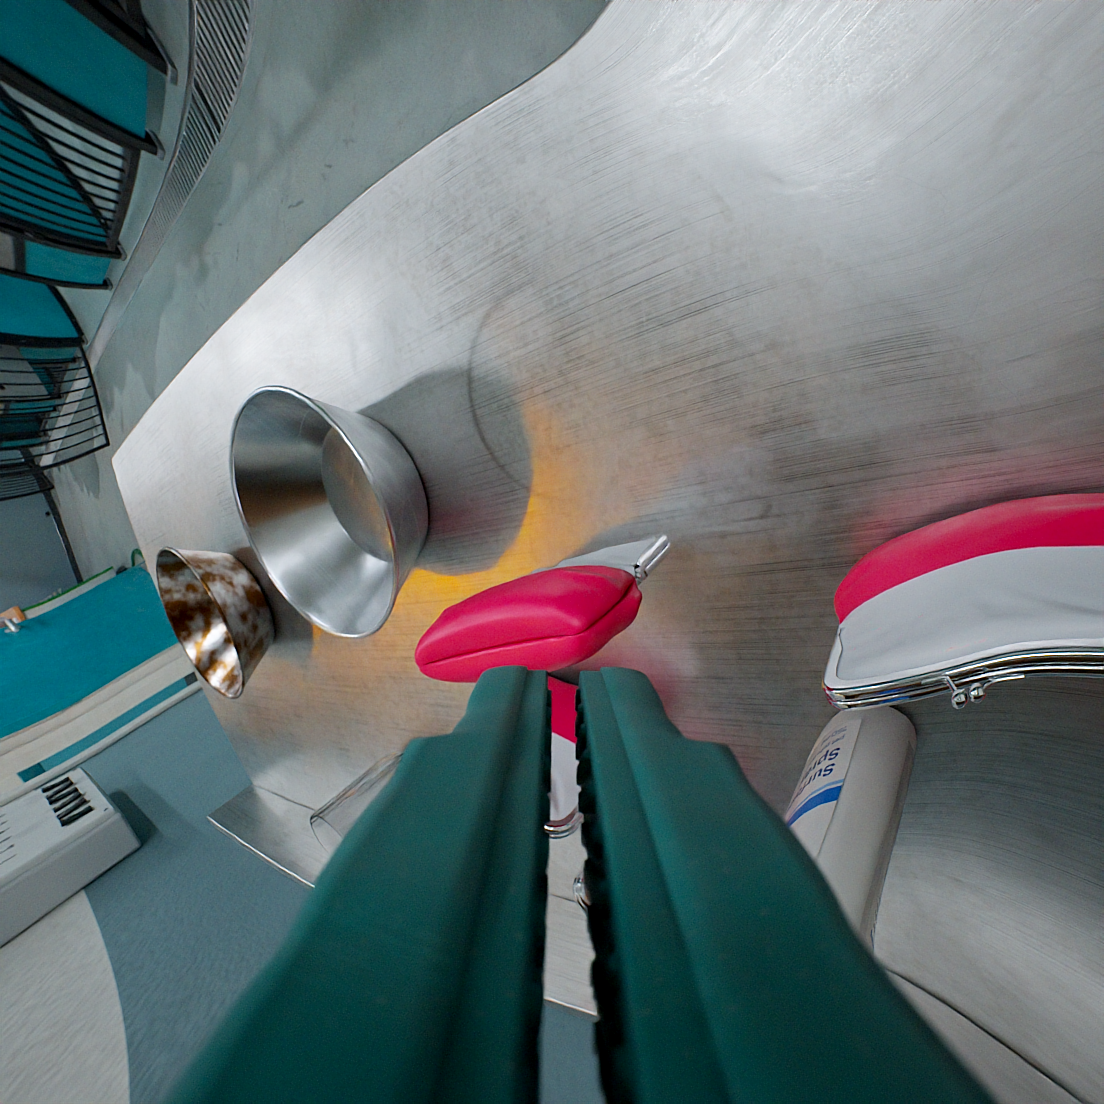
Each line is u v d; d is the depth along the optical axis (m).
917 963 0.312
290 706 0.687
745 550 0.286
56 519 5.369
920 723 0.262
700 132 0.218
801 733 0.306
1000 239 0.179
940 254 0.187
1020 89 0.173
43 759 1.990
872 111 0.184
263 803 0.845
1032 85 0.172
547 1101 0.336
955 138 0.178
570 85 0.238
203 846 0.795
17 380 2.904
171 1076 0.464
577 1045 0.363
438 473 0.390
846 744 0.251
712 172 0.225
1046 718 0.224
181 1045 0.480
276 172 1.608
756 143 0.207
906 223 0.189
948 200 0.181
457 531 0.401
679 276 0.254
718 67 0.203
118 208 2.121
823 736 0.280
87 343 3.113
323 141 1.455
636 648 0.349
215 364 0.504
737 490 0.277
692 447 0.281
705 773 0.053
